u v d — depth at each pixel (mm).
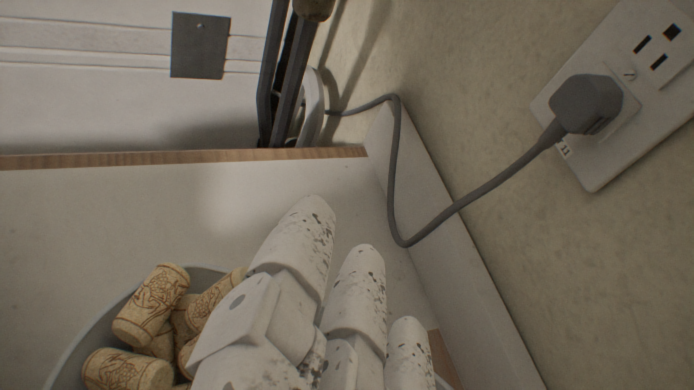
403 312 350
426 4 369
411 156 371
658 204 216
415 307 356
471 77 328
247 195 363
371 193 412
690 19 192
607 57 229
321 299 73
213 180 361
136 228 315
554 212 272
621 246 235
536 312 290
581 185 254
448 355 340
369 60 461
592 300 253
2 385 236
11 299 262
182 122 585
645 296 225
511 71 294
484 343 308
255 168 382
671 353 215
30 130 517
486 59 313
